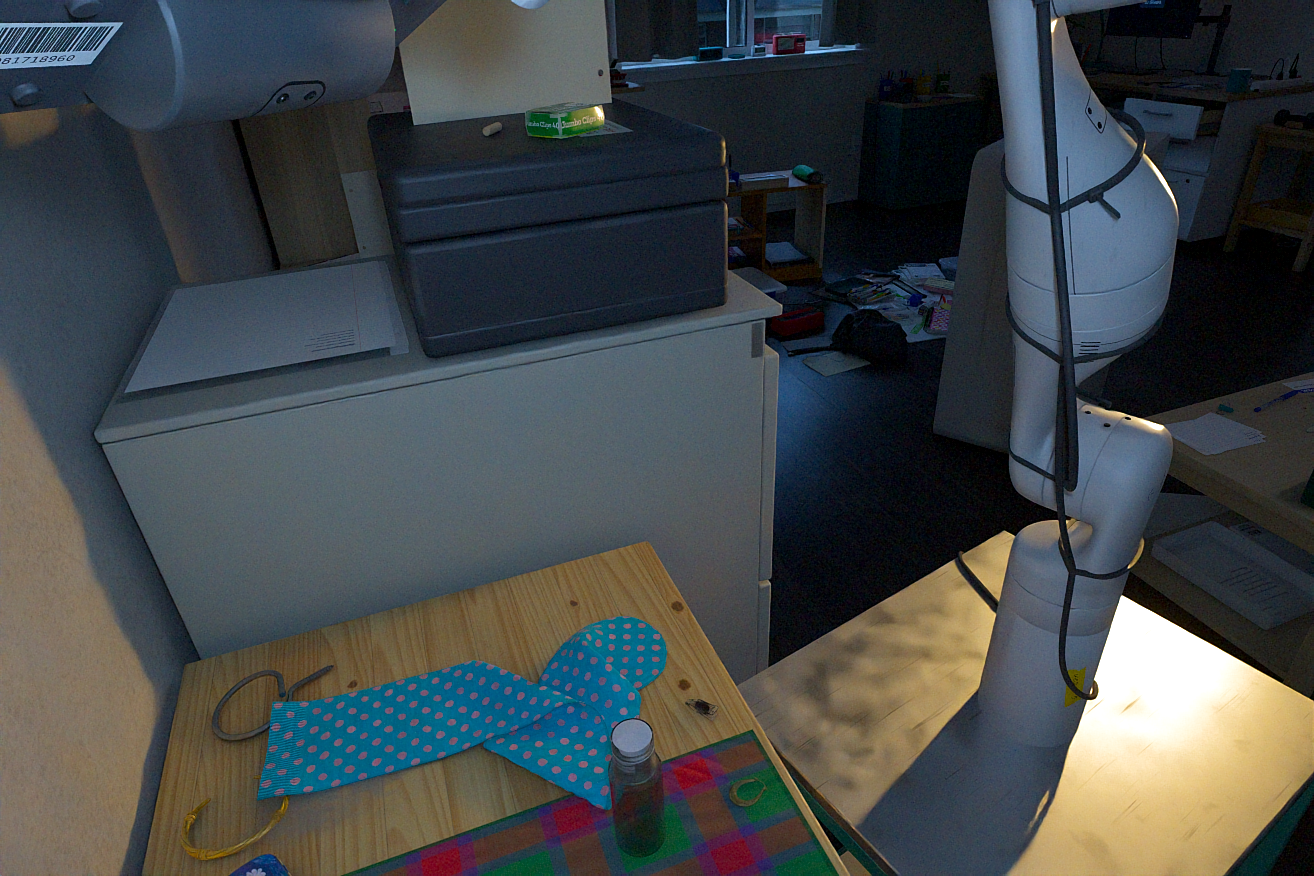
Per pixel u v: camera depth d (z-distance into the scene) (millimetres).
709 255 728
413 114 794
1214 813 673
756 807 544
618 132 703
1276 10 3959
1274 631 1570
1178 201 3901
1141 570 1743
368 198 1479
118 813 540
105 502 635
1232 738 736
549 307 695
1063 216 428
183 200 1144
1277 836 818
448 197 623
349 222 1956
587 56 850
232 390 654
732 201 4807
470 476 733
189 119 180
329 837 539
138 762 588
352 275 885
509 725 604
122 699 586
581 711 614
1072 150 410
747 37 4574
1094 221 427
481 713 620
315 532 703
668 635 691
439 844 530
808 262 3858
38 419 554
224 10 172
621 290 712
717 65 4452
